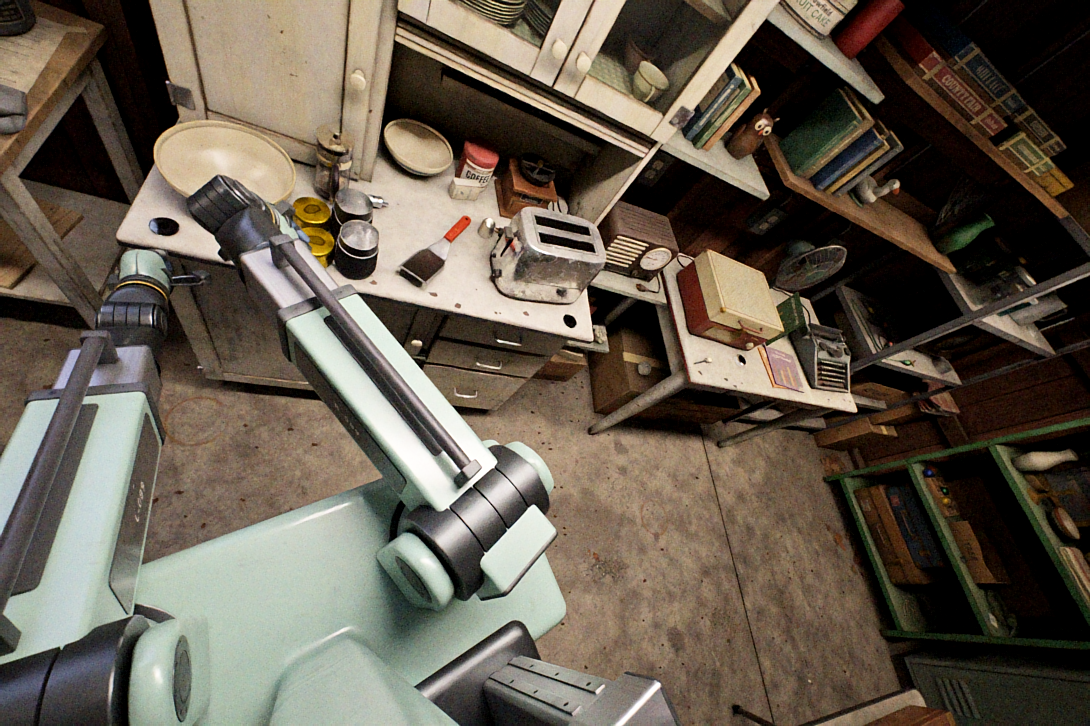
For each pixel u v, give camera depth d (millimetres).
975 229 1601
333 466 1514
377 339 462
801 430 2989
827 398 1844
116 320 538
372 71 834
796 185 1249
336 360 431
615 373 2062
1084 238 1419
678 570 1995
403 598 498
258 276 451
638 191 1656
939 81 1034
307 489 1445
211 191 485
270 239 437
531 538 420
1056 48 1190
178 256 810
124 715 266
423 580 372
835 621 2320
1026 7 1174
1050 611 2094
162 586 410
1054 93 1406
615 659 1674
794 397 1724
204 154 869
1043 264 2108
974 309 1676
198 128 844
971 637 2108
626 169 1140
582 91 896
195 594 418
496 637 520
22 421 379
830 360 1865
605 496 1989
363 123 925
